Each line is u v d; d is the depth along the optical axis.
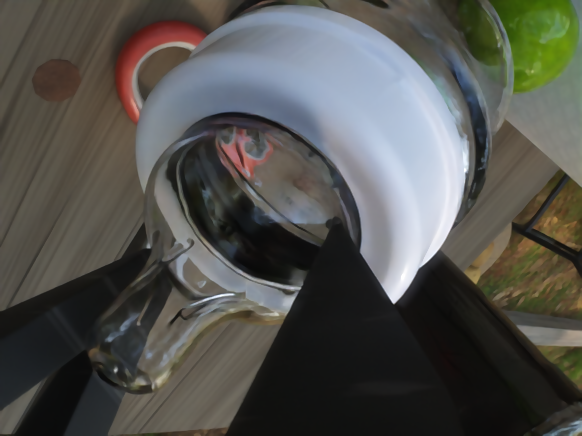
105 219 0.259
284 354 0.057
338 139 0.096
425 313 0.305
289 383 0.051
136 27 0.204
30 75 0.199
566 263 2.668
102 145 0.232
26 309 0.091
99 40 0.201
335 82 0.095
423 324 0.302
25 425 0.094
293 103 0.096
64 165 0.231
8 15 0.181
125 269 0.105
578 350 3.954
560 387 0.265
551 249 1.581
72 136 0.223
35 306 0.092
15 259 0.253
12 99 0.202
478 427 0.260
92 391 0.096
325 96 0.093
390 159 0.094
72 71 0.204
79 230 0.257
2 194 0.227
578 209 2.325
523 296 2.700
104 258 0.276
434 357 0.290
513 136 0.349
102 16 0.196
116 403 0.101
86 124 0.223
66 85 0.206
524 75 0.224
